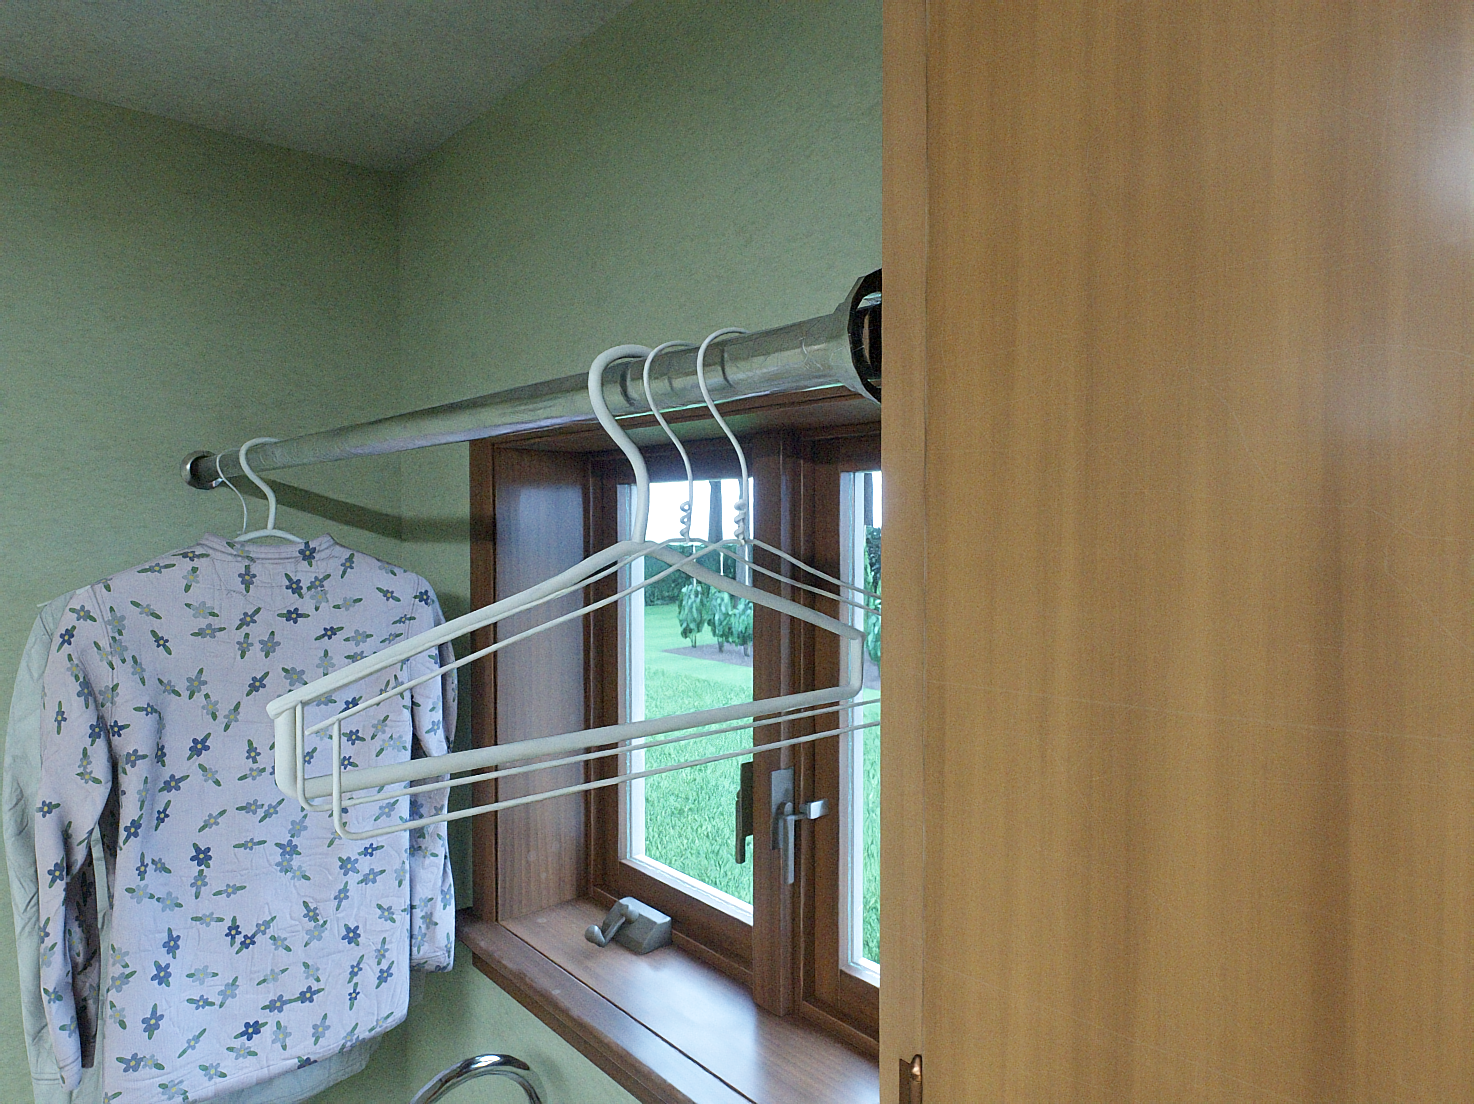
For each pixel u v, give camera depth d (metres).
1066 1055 0.317
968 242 0.341
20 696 1.074
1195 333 0.281
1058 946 0.318
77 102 1.281
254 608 1.091
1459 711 0.234
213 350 1.396
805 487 1.072
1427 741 0.239
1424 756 0.239
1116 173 0.299
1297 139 0.259
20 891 1.065
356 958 1.170
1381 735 0.246
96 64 1.192
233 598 1.076
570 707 1.407
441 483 1.462
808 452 1.074
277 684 1.115
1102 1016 0.307
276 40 1.133
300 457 0.982
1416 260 0.239
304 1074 1.260
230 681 1.085
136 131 1.326
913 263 0.373
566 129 1.162
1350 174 0.250
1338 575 0.253
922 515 0.372
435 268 1.466
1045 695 0.321
